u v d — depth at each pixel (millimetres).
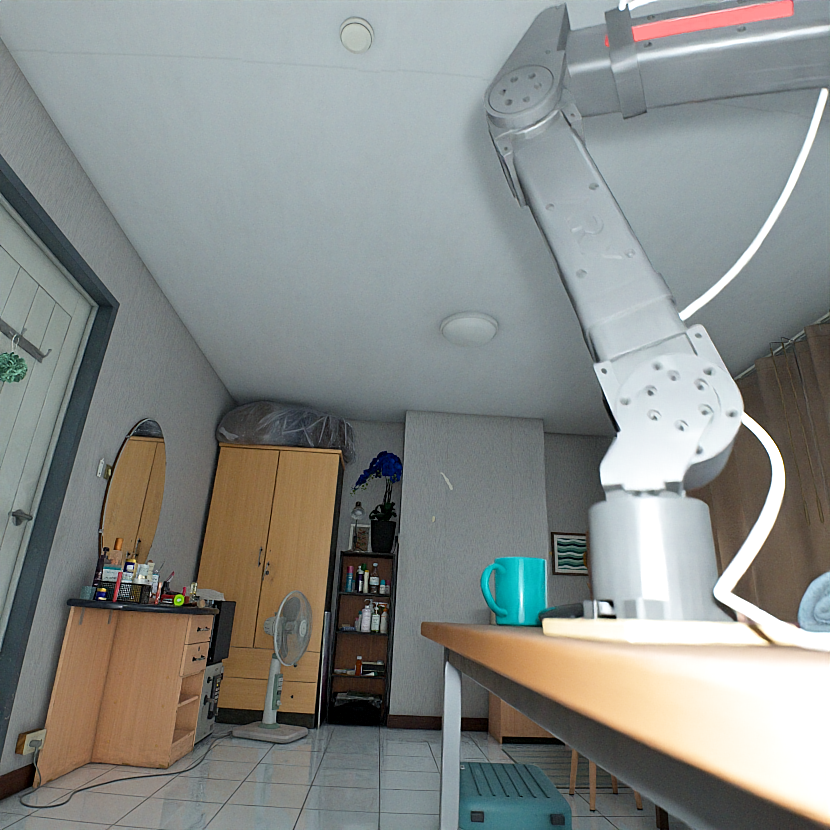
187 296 2903
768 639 217
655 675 121
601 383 283
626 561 246
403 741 3128
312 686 3394
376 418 4575
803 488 2730
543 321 2974
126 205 2238
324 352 3463
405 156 1942
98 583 2149
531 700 339
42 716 1981
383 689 3856
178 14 1471
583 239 322
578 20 1443
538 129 368
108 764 2261
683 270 2473
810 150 1784
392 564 4097
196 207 2239
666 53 351
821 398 2570
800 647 195
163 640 2471
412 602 3807
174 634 2484
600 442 4691
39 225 1844
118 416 2486
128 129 1862
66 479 2086
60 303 2112
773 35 319
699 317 2841
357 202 2178
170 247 2502
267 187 2117
